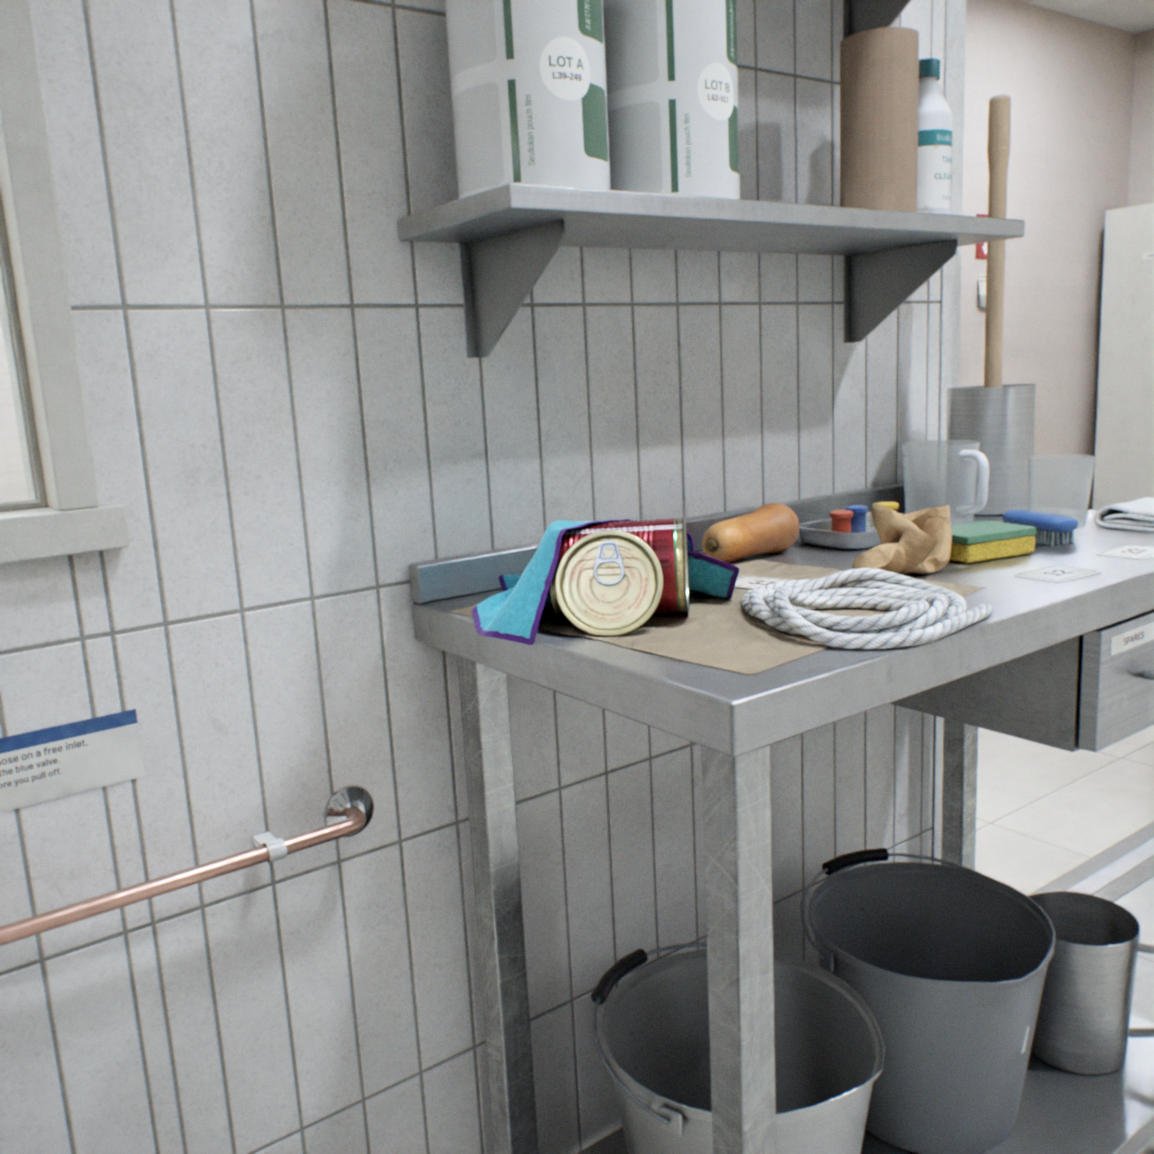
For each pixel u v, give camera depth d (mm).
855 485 1441
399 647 1055
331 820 1027
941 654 819
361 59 956
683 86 968
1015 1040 1166
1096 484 5580
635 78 975
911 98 1163
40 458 872
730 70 993
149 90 855
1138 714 1029
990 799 2558
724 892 771
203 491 921
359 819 1010
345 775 1037
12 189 793
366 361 995
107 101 837
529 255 961
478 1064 1181
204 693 944
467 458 1074
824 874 1508
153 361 883
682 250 1207
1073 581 986
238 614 953
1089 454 5669
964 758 1556
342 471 995
